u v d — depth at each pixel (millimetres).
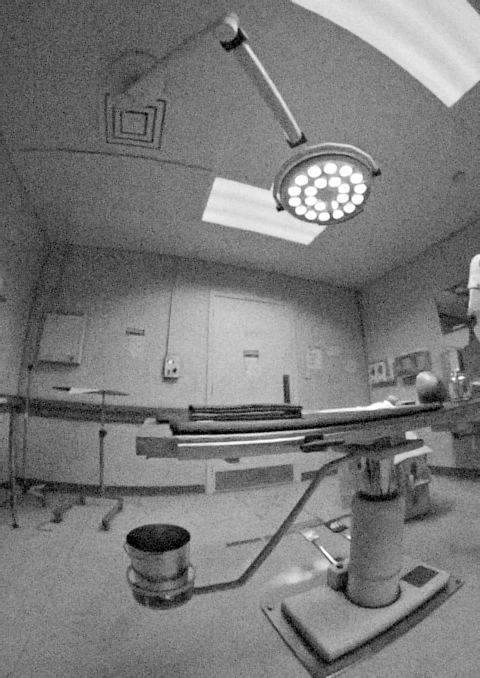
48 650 334
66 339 2131
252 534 1458
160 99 1137
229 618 684
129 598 733
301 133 924
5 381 1677
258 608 747
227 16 566
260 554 627
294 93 1142
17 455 1741
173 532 628
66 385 2097
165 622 627
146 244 2591
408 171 1613
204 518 1705
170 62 759
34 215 1854
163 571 469
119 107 927
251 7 670
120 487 2031
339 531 1094
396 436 786
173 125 1334
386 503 735
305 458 2764
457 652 309
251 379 2786
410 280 2829
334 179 1123
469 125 1103
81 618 539
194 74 1014
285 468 2650
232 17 571
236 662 460
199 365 2623
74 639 425
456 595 571
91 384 2190
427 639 415
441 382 723
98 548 1087
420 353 2512
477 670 209
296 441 430
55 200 1784
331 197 1210
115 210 2034
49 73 795
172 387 2468
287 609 679
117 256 2588
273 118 1315
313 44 845
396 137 1347
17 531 990
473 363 933
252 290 3082
